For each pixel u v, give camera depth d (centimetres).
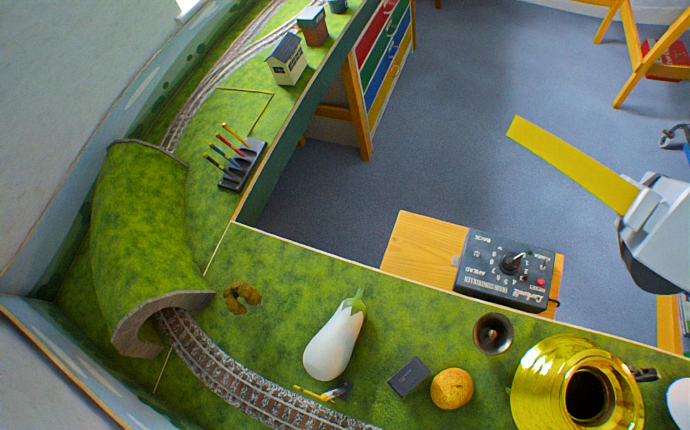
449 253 69.8
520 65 192.5
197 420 54.8
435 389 49.3
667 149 147.0
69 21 62.2
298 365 57.5
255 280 66.5
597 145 156.9
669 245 13.7
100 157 80.8
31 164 63.6
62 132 69.2
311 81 91.8
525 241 142.8
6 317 57.7
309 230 165.0
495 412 47.6
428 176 166.9
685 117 153.9
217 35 109.9
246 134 85.4
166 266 61.4
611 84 174.5
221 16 107.8
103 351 64.0
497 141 169.2
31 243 65.4
